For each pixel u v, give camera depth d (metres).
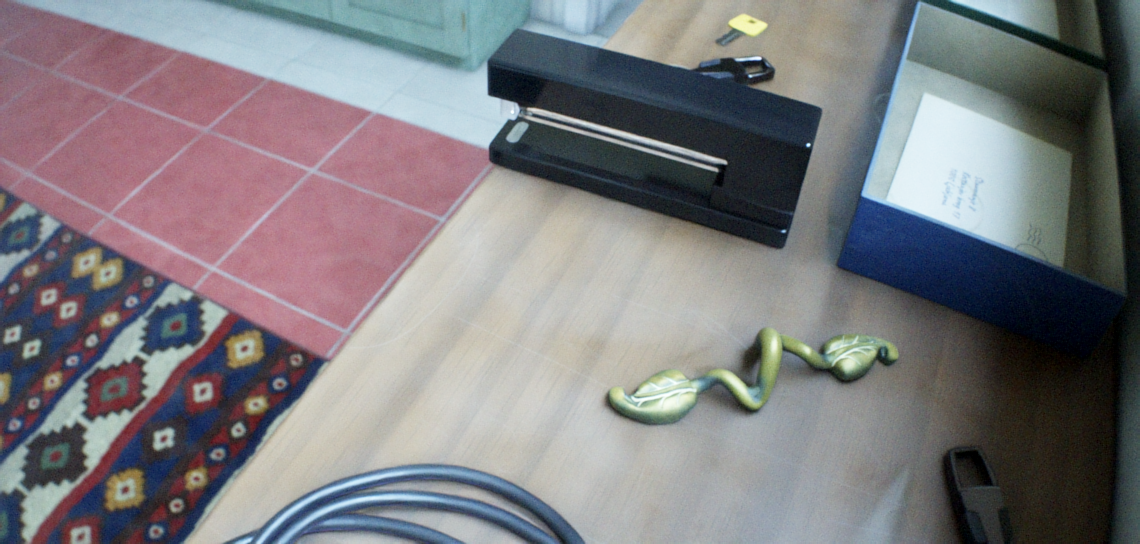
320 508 0.326
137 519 1.232
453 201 1.790
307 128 1.945
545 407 0.382
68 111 1.982
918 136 0.529
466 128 1.963
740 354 0.407
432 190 1.811
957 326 0.424
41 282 1.566
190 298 1.562
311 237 1.699
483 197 0.476
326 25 2.232
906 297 0.437
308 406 0.374
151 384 1.415
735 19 0.623
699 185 0.471
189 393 1.411
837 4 0.659
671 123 0.431
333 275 1.630
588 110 0.444
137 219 1.713
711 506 0.350
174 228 1.699
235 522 0.331
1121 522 0.336
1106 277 0.413
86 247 1.642
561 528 0.331
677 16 0.625
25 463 1.274
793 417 0.382
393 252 1.680
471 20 1.991
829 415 0.384
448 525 0.338
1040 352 0.413
